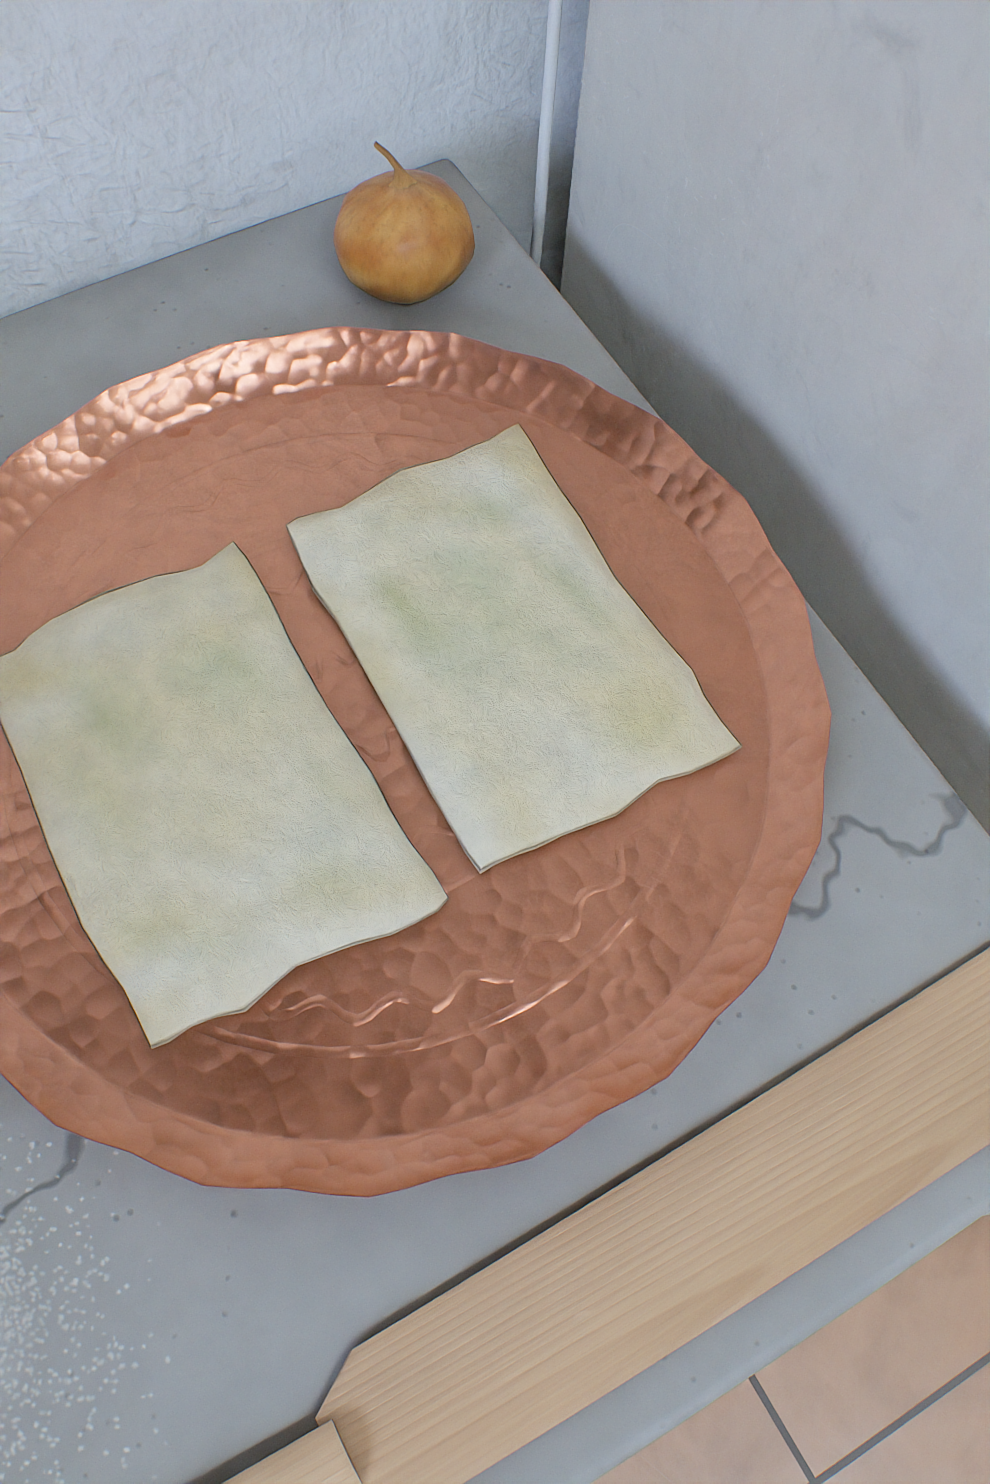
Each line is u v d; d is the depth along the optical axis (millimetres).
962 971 443
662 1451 767
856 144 434
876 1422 777
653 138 551
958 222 408
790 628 494
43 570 513
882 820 474
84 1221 399
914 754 488
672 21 497
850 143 437
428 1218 403
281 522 527
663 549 526
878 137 423
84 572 513
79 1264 393
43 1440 369
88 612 495
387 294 570
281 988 434
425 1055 425
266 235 612
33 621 501
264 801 456
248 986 427
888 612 556
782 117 464
